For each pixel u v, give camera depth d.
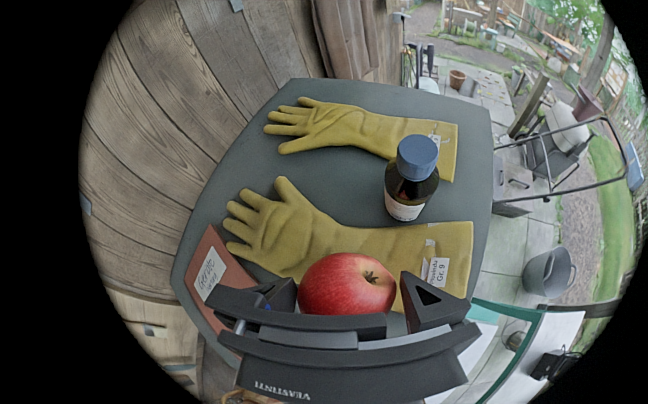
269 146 0.283
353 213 0.207
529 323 0.539
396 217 0.180
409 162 0.104
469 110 0.275
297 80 0.394
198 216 0.225
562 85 1.978
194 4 0.093
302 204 0.198
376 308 0.083
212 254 0.176
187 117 0.195
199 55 0.168
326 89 0.349
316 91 0.350
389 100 0.305
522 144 1.262
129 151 0.088
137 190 0.110
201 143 0.240
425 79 1.182
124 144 0.075
